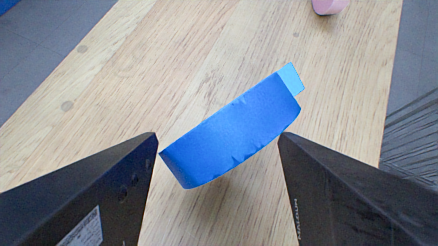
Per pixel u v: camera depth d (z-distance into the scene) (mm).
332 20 332
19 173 221
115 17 307
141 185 102
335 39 318
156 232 208
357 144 256
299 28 321
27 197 54
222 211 219
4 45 1070
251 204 223
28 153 229
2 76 1005
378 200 53
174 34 302
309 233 86
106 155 85
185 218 214
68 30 1129
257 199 225
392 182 62
